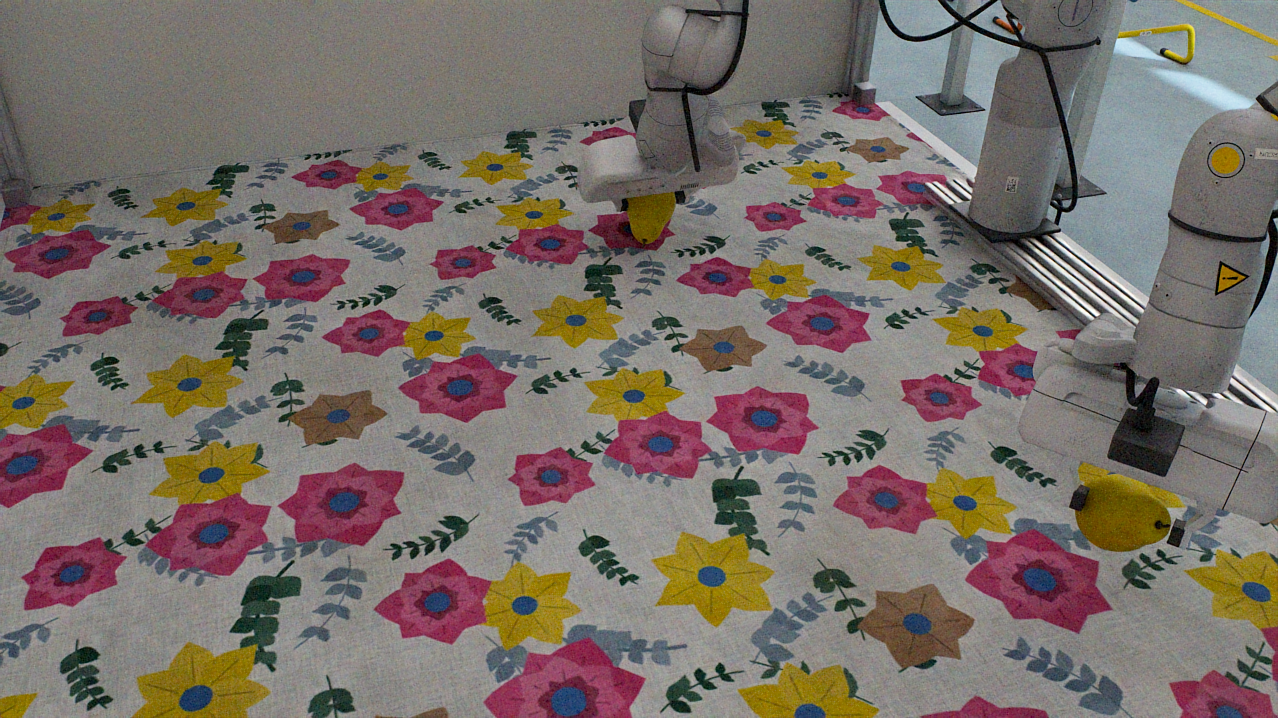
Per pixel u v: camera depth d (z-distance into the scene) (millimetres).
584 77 1717
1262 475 843
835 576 972
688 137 1282
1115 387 886
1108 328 892
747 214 1516
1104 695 874
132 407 1150
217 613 927
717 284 1367
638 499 1049
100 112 1522
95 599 937
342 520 1019
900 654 903
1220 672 894
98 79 1498
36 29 1441
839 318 1309
